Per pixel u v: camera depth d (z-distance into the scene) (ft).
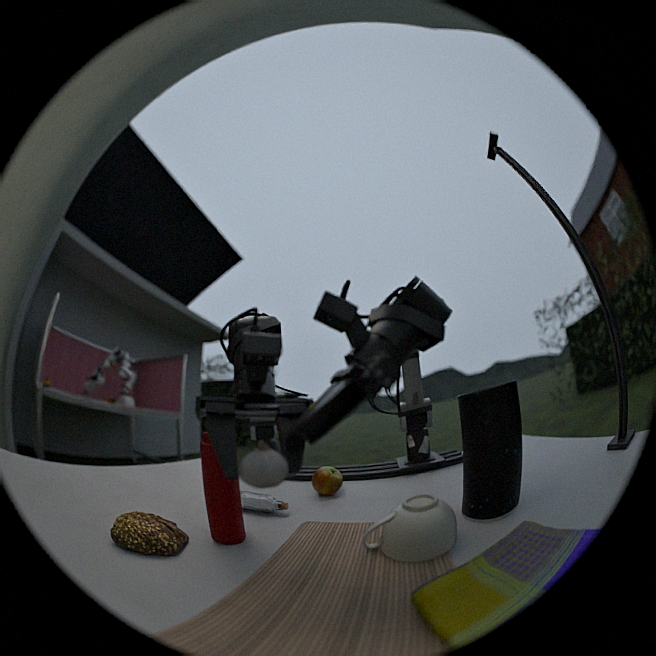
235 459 0.612
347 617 0.187
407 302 0.842
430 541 0.432
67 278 5.001
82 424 4.897
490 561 0.200
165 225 11.218
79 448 4.257
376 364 0.535
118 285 7.067
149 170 7.756
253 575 0.396
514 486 0.478
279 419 0.791
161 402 7.637
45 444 2.489
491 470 0.570
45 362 3.550
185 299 16.959
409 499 0.673
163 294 8.880
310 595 0.305
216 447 0.621
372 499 1.143
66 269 4.889
